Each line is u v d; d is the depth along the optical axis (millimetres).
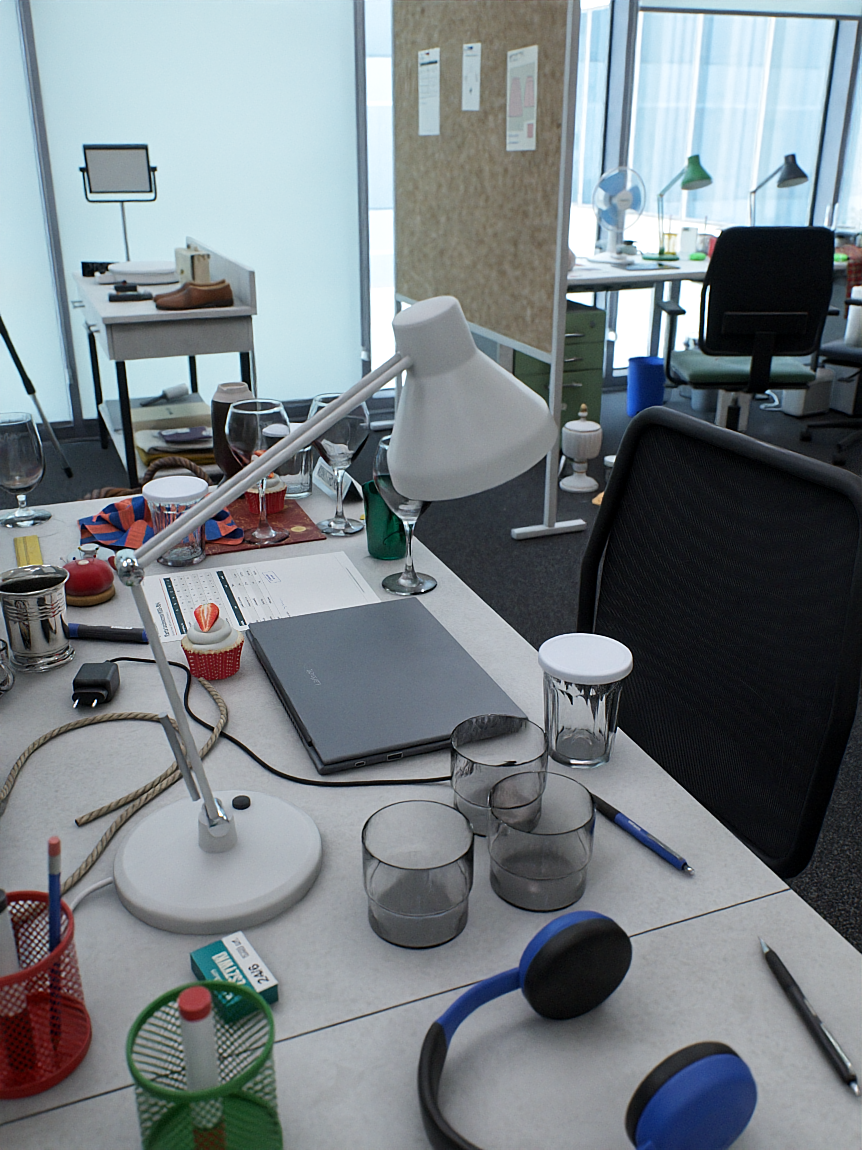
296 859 858
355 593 1388
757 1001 743
